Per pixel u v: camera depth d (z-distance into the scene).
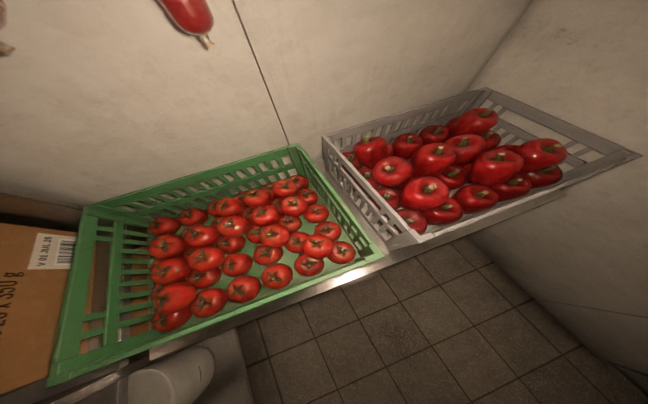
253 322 0.778
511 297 0.751
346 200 0.514
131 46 0.237
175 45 0.251
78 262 0.310
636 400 0.582
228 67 0.295
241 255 0.408
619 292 0.496
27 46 0.209
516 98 0.474
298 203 0.421
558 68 0.390
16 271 0.335
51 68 0.231
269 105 0.381
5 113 0.253
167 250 0.386
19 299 0.320
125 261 0.383
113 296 0.330
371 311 0.765
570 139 0.429
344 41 0.320
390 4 0.294
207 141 0.408
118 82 0.265
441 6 0.323
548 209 0.540
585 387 0.605
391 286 0.808
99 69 0.246
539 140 0.368
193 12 0.172
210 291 0.373
